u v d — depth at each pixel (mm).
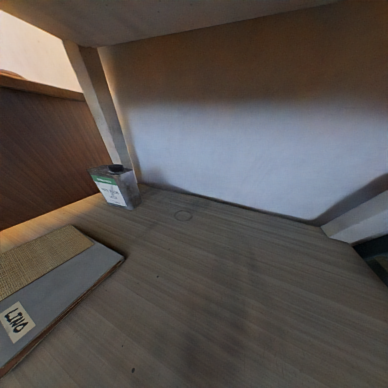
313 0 137
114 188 317
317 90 227
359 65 195
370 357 150
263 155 334
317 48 199
